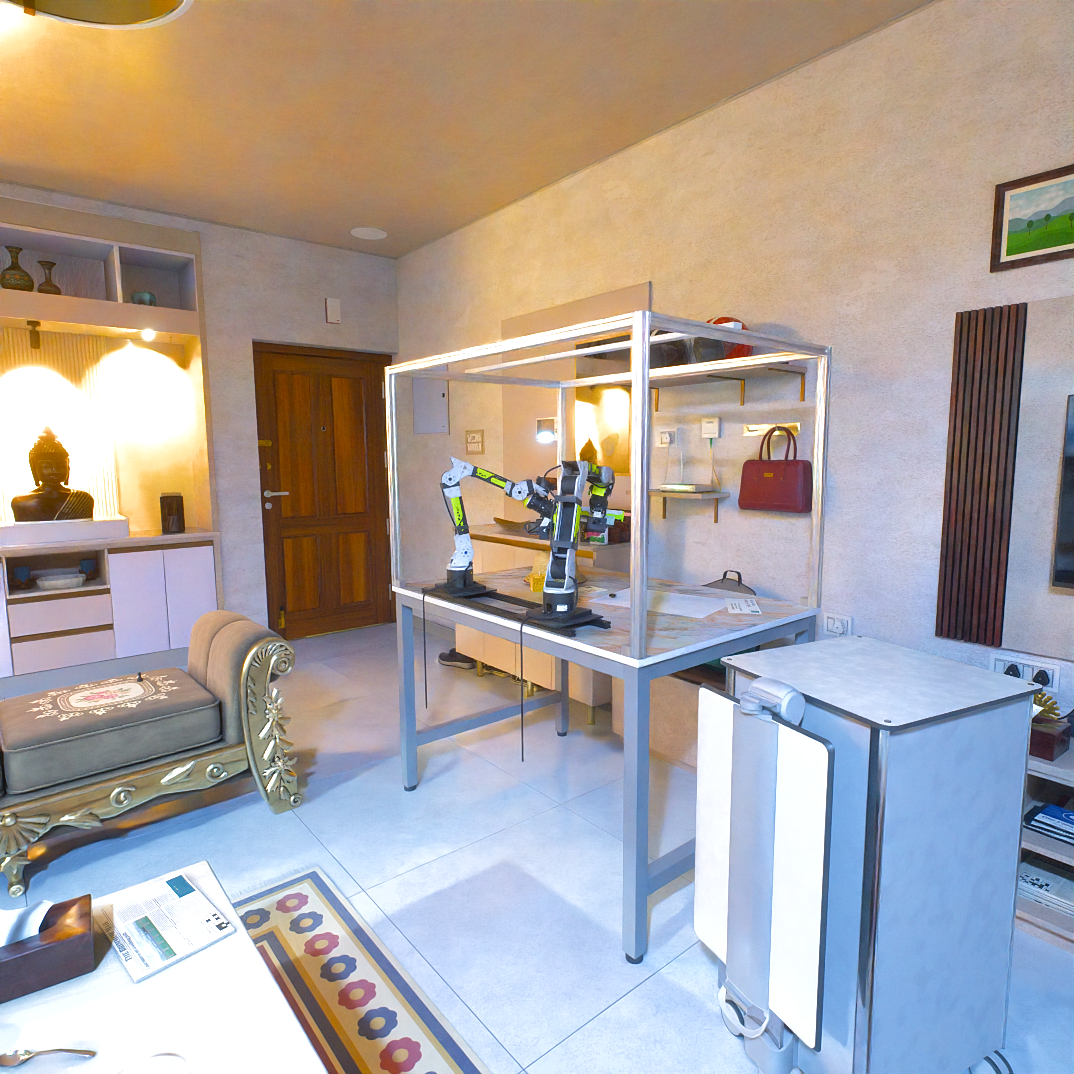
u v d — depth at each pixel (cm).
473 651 396.7
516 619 204.6
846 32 237.8
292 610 493.7
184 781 232.3
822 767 114.7
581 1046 153.3
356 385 509.6
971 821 128.8
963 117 217.4
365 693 382.2
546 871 217.8
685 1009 163.4
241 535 452.4
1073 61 195.2
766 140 270.1
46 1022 105.6
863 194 243.1
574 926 192.4
